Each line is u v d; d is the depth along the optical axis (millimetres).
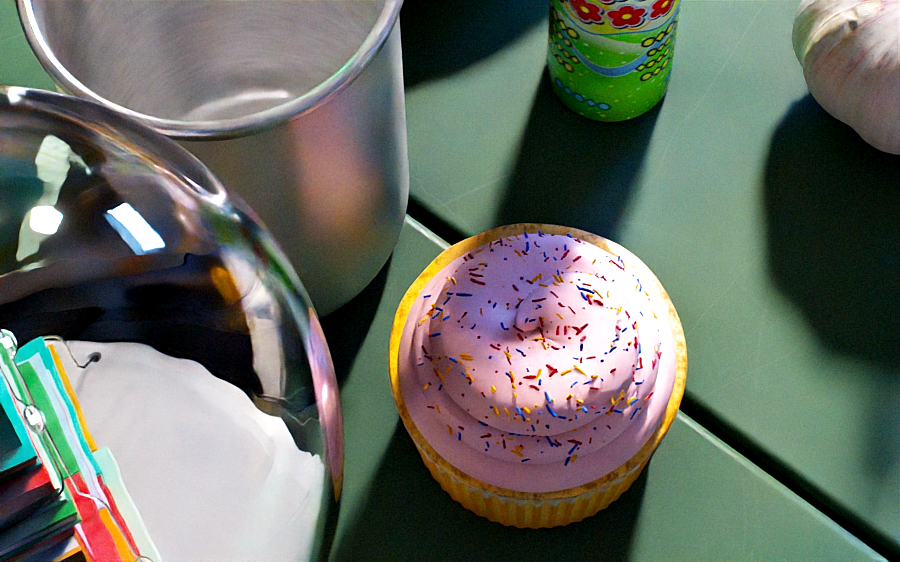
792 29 517
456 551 461
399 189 466
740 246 491
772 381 477
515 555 460
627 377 422
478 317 426
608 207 496
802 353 480
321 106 394
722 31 517
